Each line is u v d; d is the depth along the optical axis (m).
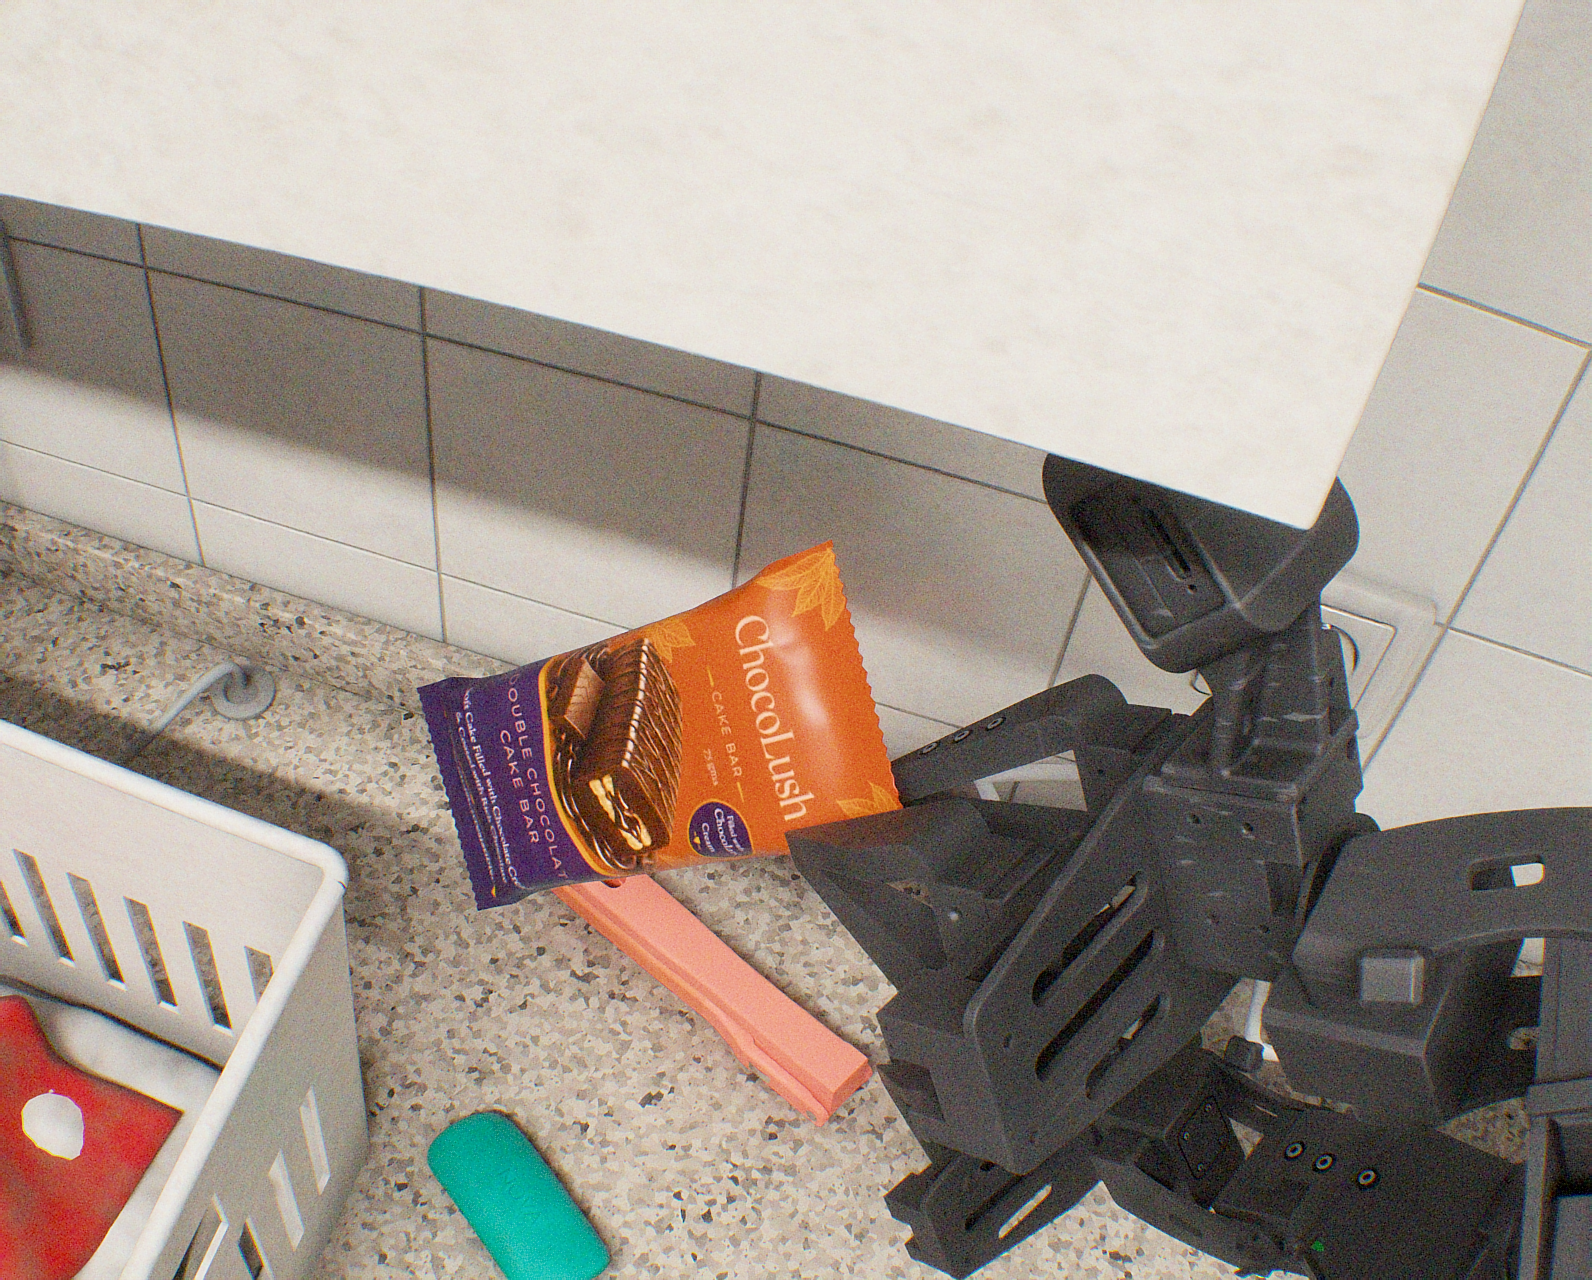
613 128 0.187
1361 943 0.266
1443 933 0.258
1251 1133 0.742
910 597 0.707
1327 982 0.267
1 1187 0.562
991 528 0.664
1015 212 0.180
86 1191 0.589
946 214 0.183
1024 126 0.172
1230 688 0.282
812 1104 0.717
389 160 0.199
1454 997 0.267
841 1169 0.713
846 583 0.712
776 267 0.195
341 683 0.854
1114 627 0.684
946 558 0.684
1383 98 0.155
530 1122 0.710
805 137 0.181
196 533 0.826
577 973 0.765
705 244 0.196
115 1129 0.621
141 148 0.208
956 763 0.388
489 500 0.739
